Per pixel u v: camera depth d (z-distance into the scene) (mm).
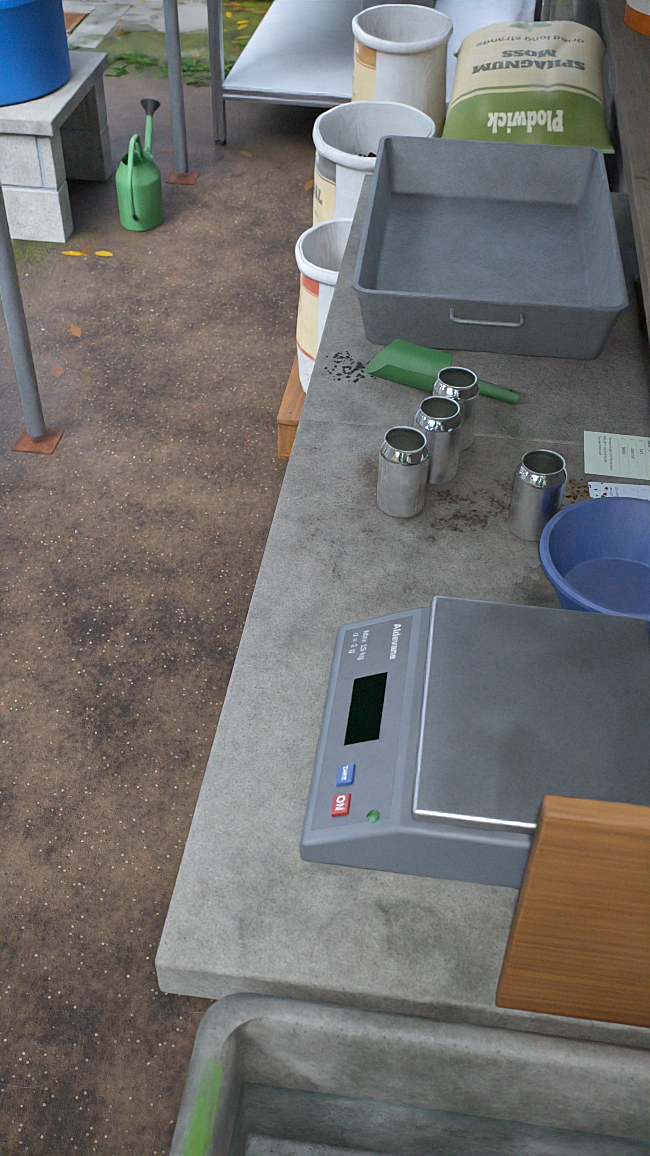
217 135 4423
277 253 3798
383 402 1750
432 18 3684
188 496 2841
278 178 4235
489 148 2226
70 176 4198
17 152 3633
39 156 3636
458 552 1496
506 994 1016
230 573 2635
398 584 1449
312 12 4944
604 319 1777
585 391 1782
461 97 3269
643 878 868
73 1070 1783
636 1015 1009
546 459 1491
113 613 2532
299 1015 986
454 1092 1012
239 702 1299
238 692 1310
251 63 4462
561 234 2170
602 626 1241
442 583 1451
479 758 1105
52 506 2803
